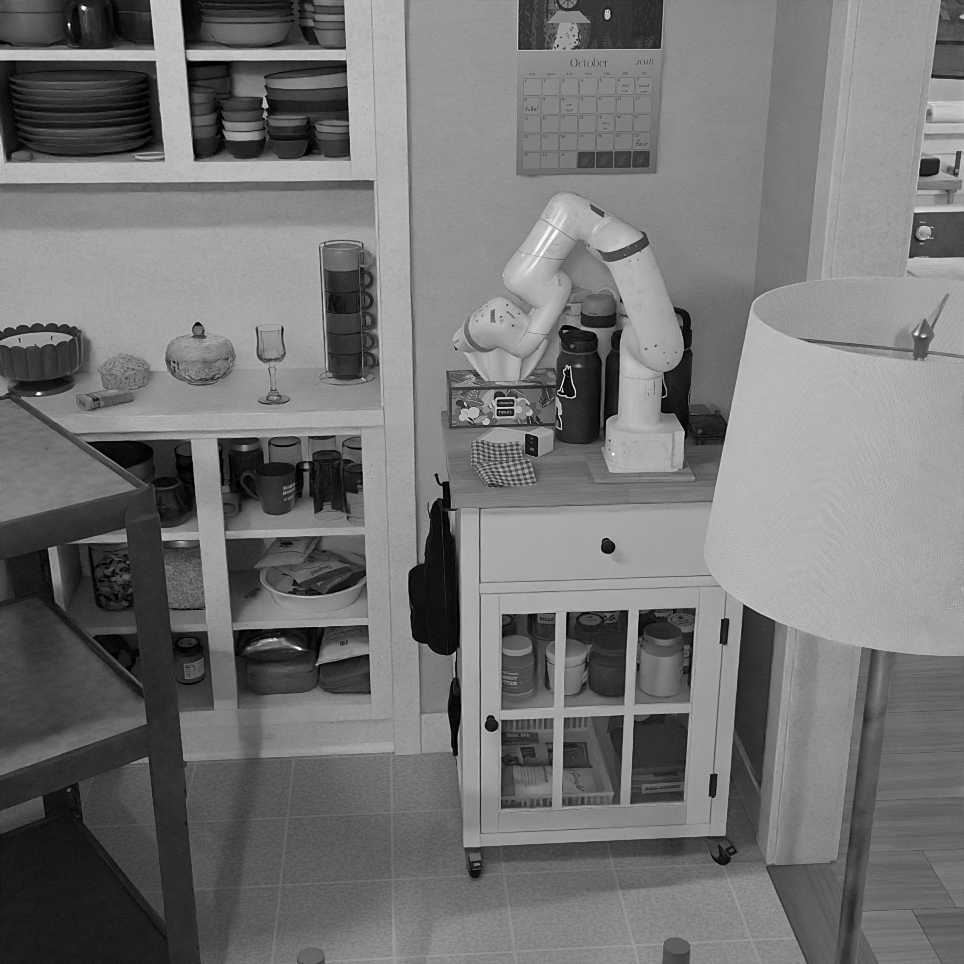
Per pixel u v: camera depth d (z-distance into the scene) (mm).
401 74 2587
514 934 2591
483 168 2683
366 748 3171
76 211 2948
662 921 2625
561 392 2628
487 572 2500
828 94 2266
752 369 1103
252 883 2733
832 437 1030
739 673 3028
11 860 2500
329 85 2705
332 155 2685
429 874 2758
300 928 2608
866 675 3513
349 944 2566
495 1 2567
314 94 2700
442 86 2618
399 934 2591
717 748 2684
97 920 2344
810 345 1032
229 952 2547
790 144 2542
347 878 2746
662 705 2639
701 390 2894
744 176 2728
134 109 2676
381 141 2631
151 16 2622
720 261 2790
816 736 2673
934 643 1038
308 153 2747
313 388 2974
